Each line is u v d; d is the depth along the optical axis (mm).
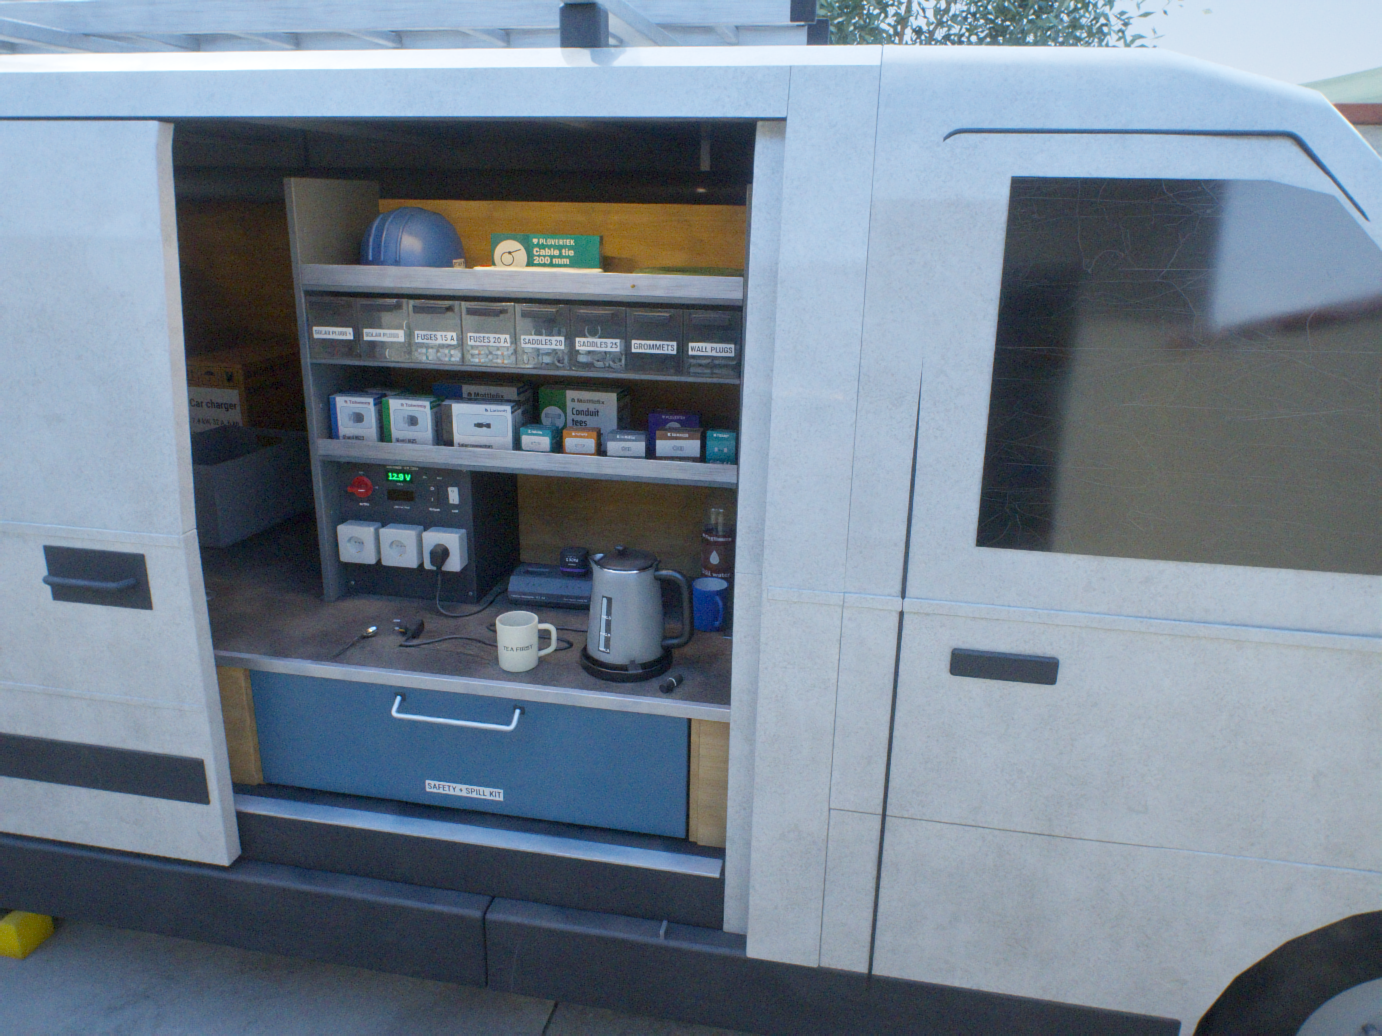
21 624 1899
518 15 2023
